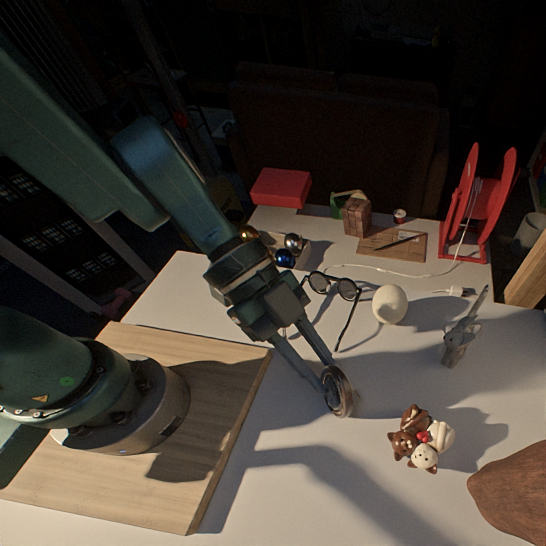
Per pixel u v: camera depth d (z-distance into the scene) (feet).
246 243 0.639
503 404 1.266
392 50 8.462
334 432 1.162
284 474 1.073
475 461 1.136
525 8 7.271
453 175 7.844
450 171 7.941
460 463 1.129
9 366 0.619
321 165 4.527
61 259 3.481
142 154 0.501
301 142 4.255
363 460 1.114
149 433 0.964
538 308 5.589
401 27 8.076
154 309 1.417
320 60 8.802
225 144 7.074
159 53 3.095
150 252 5.743
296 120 4.015
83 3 5.236
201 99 9.216
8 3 4.616
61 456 1.003
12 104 0.389
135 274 4.390
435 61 7.923
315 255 2.377
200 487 0.979
